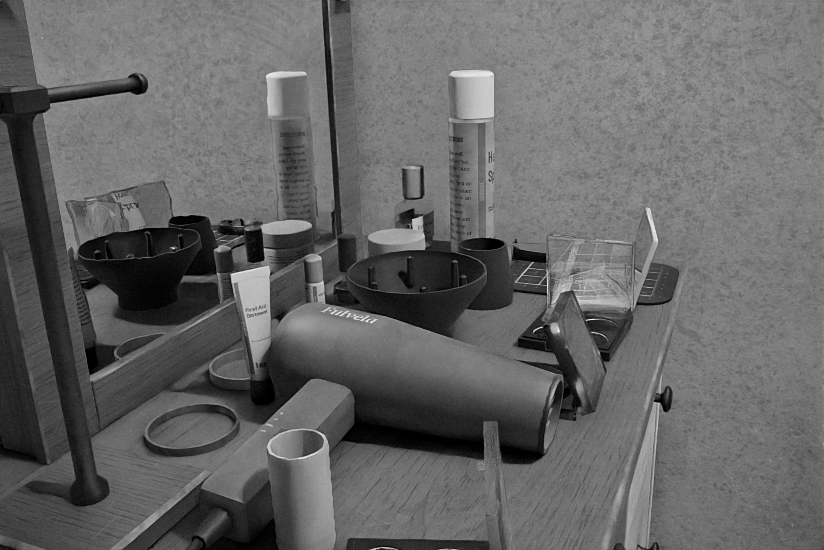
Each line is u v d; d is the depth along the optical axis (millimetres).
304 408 499
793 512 976
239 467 443
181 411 582
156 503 446
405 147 1034
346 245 771
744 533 1010
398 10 981
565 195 969
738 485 994
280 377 545
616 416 558
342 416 512
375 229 1090
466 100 862
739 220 896
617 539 732
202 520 438
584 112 929
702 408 982
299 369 537
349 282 668
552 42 919
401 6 978
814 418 930
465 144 877
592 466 499
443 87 988
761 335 926
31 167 390
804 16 809
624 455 509
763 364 935
